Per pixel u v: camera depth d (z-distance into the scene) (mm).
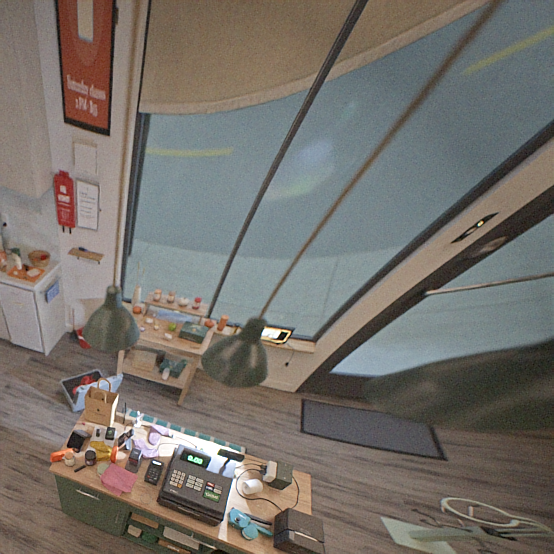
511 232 2594
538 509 2813
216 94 2395
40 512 2629
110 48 2441
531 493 2880
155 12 2380
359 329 2903
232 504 1725
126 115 786
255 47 2306
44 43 2584
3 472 2859
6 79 2483
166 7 2361
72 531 2535
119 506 1898
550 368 893
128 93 772
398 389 972
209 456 1625
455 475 2940
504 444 3120
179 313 3130
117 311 1106
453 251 2564
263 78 2333
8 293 3324
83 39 2482
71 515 2487
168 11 2362
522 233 2598
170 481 1636
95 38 2457
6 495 2720
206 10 2317
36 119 2630
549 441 3138
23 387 3530
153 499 1733
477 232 2515
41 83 2650
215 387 3570
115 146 2623
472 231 2498
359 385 3354
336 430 3197
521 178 2403
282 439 3133
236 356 1011
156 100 2487
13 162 2705
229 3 2290
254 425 3238
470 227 2496
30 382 3581
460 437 3160
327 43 2263
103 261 3241
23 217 3263
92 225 3019
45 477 2832
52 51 2578
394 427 3217
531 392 900
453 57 691
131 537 2396
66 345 4000
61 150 2788
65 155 2793
